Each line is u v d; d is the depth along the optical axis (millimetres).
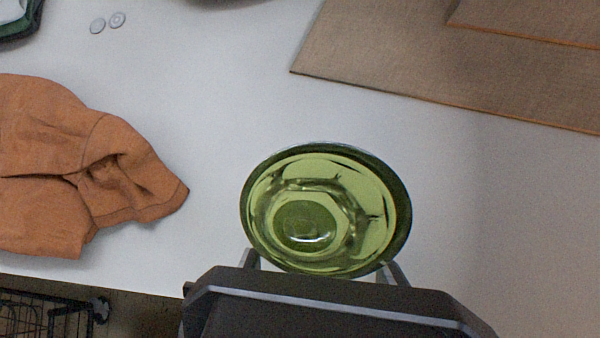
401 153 303
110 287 404
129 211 401
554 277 247
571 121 256
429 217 285
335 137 329
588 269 240
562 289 244
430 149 294
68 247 397
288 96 357
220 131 382
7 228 419
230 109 382
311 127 341
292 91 356
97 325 1283
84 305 1100
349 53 335
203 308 180
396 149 305
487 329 134
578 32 262
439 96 296
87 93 481
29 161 453
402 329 131
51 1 555
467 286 266
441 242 279
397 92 311
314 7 364
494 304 258
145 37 456
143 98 437
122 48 469
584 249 243
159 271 381
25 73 548
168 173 376
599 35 256
